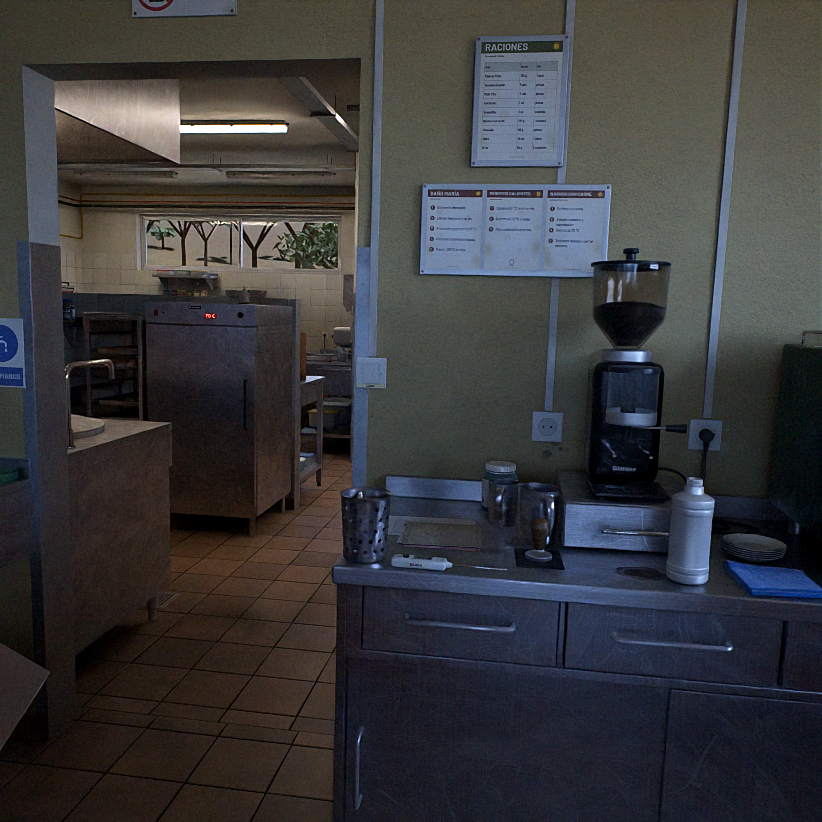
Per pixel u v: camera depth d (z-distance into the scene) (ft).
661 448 6.664
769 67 6.130
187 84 17.417
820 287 6.297
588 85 6.349
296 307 16.914
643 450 5.790
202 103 18.991
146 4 6.756
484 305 6.721
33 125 7.249
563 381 6.710
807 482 5.502
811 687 4.757
